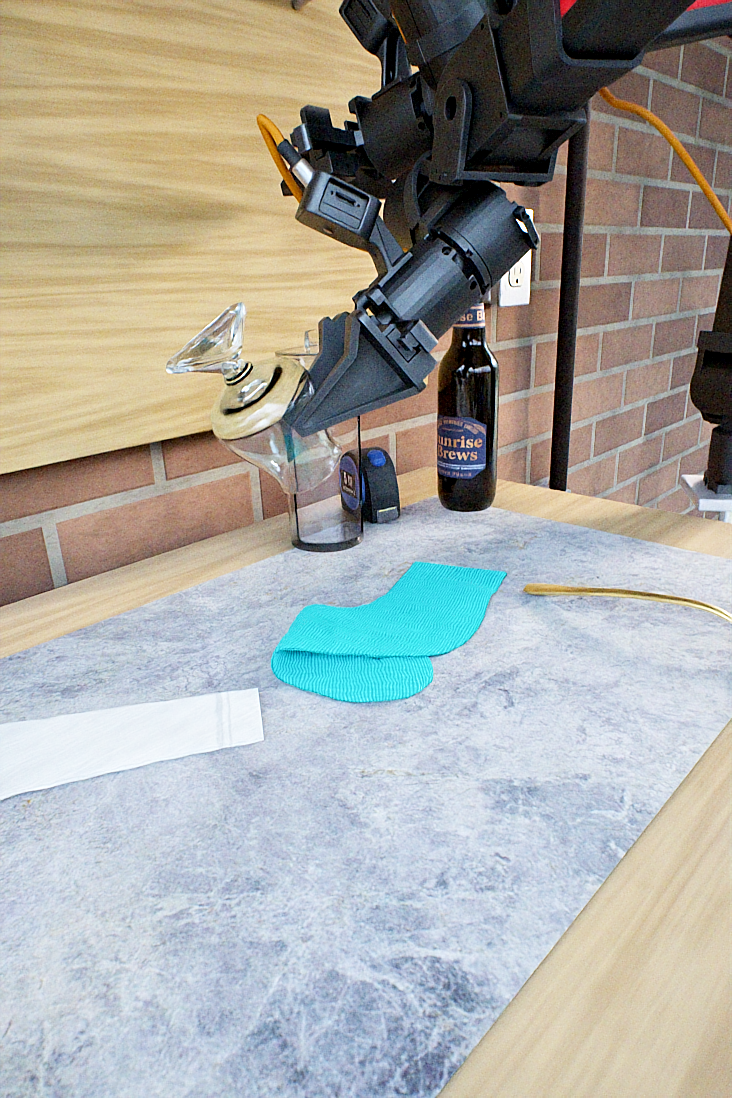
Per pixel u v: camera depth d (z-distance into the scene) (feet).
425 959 0.833
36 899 0.935
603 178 3.609
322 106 2.190
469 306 1.591
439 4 1.493
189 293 2.003
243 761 1.186
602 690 1.343
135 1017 0.780
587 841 0.993
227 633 1.615
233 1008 0.785
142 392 1.965
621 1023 0.761
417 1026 0.759
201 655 1.525
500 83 1.316
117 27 1.712
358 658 1.470
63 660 1.526
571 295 3.326
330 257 2.343
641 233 4.034
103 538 2.055
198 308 2.033
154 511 2.156
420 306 1.522
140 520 2.128
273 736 1.247
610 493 4.494
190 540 2.274
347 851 0.993
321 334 1.738
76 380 1.826
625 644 1.502
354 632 1.554
